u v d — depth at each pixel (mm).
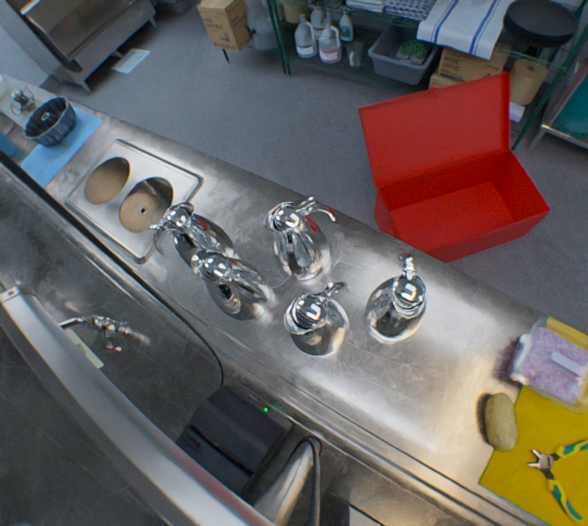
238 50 2208
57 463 190
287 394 716
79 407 205
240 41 2173
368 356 734
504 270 1565
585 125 1450
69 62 2424
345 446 625
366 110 1386
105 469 185
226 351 777
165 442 205
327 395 717
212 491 183
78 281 898
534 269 1535
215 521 169
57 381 215
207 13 2000
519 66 1567
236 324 817
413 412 669
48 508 179
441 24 1421
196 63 2690
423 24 1431
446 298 749
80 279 900
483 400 649
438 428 646
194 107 2439
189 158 1060
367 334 753
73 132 1270
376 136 1456
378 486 584
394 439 655
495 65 1488
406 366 710
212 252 656
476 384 665
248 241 899
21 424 206
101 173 1180
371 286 794
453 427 641
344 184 1919
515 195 1576
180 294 876
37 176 1209
